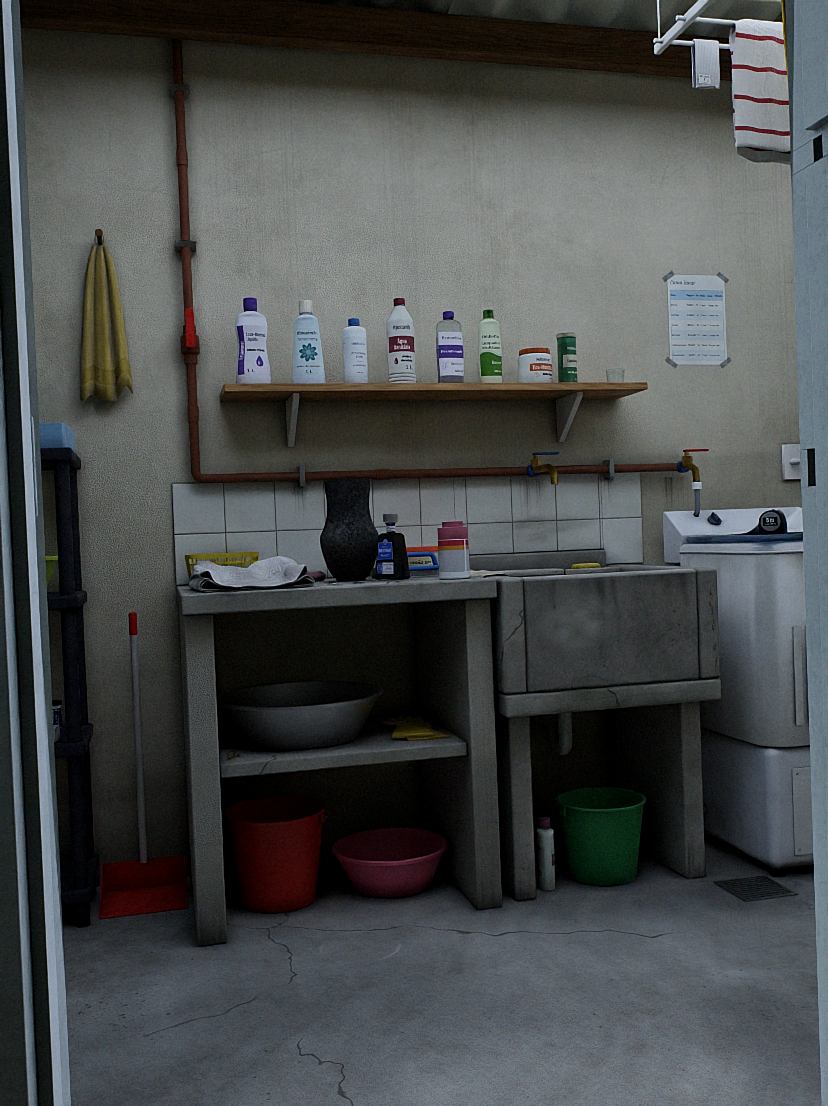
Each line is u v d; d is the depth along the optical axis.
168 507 2.997
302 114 3.080
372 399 3.103
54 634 2.924
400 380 2.993
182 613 2.424
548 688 2.644
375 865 2.707
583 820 2.776
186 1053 1.960
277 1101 1.779
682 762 2.813
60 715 2.851
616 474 3.326
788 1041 1.914
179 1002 2.181
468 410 3.212
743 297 3.439
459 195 3.200
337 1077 1.850
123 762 2.973
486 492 3.221
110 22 2.832
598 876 2.784
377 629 3.149
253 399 3.001
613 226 3.324
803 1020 1.993
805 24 1.055
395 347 2.993
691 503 3.399
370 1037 1.994
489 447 3.230
